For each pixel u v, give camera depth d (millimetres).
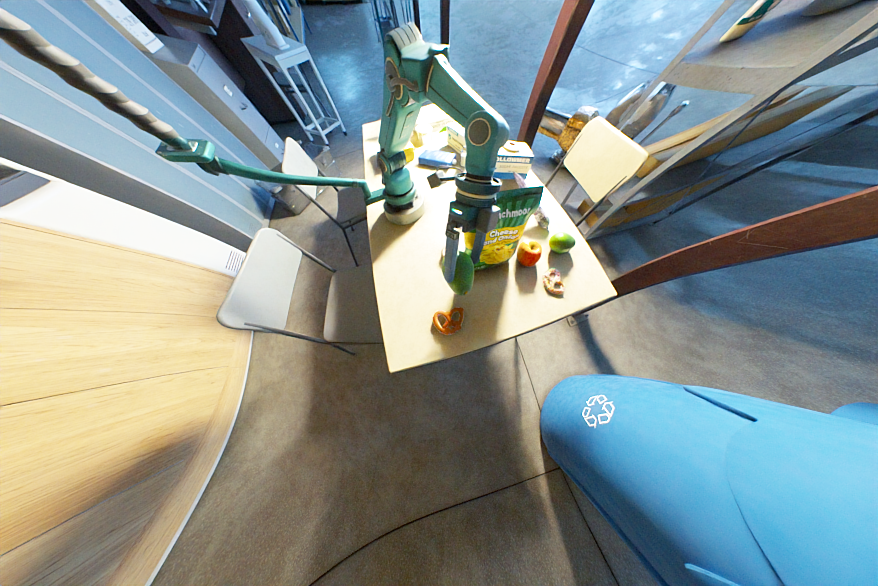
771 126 1032
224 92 1599
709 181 1167
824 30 688
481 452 926
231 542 863
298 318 1302
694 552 393
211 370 962
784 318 1122
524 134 1069
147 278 891
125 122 1150
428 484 873
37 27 1120
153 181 1110
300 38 3610
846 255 1261
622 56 2763
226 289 1121
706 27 737
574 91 2578
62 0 1238
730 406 421
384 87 247
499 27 3955
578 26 750
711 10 2759
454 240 274
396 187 499
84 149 1010
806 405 969
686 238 1387
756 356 1044
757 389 986
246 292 469
